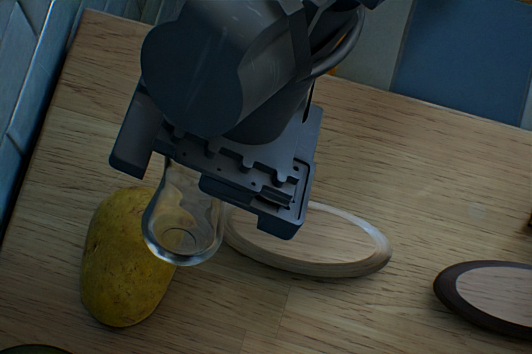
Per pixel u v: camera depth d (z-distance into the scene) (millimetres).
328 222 861
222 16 503
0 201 908
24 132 918
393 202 914
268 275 901
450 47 1793
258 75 522
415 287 898
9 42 822
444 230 909
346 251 855
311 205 865
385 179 919
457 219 911
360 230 859
